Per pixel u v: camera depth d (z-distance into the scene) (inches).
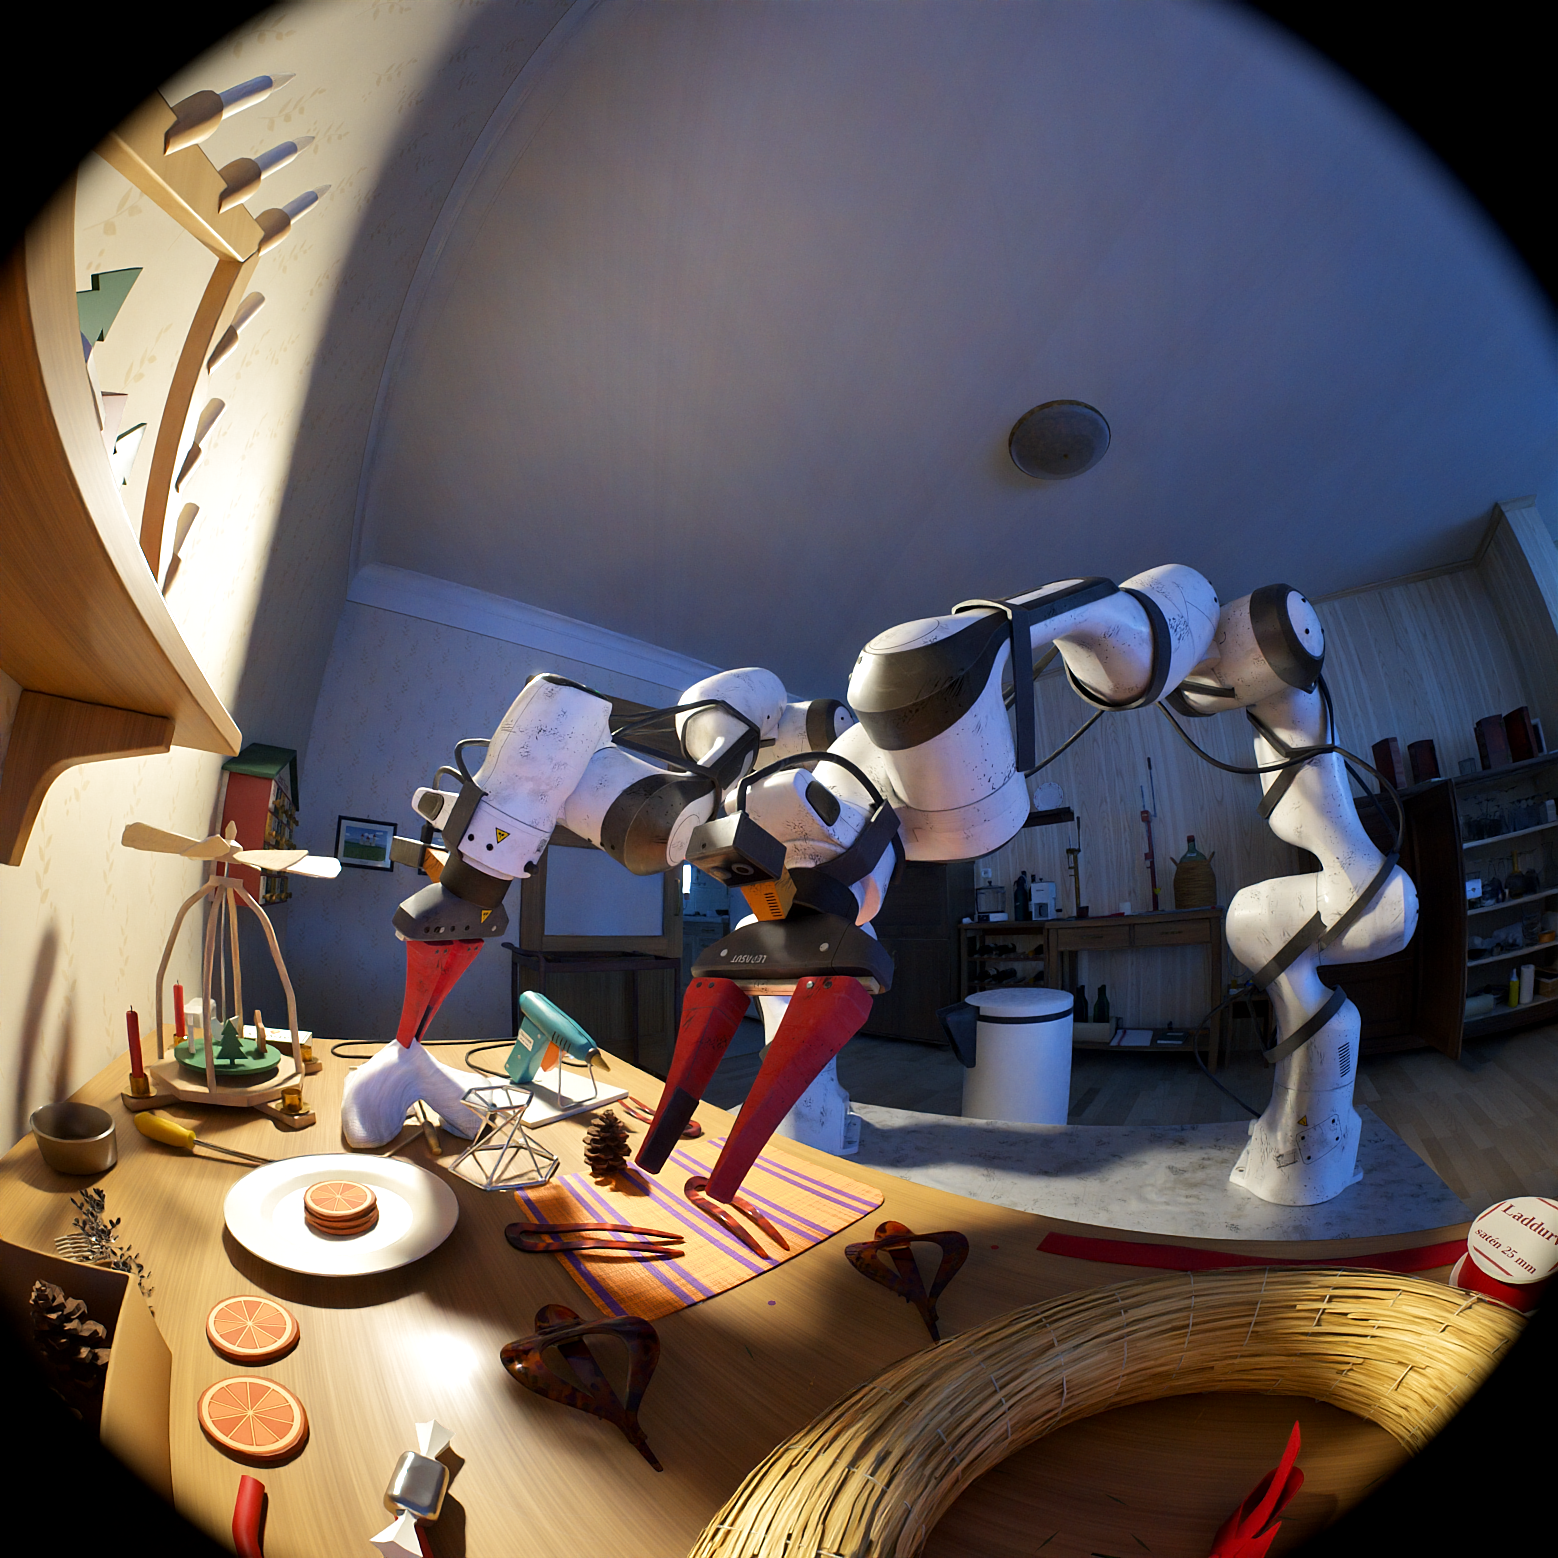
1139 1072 85.14
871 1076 108.02
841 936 11.39
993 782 13.05
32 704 5.33
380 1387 3.66
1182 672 14.79
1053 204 25.79
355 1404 3.00
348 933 72.78
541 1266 8.90
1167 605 14.35
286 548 31.75
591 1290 8.27
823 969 11.07
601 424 59.27
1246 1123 19.88
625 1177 14.18
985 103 16.83
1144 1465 2.03
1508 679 36.38
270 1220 6.64
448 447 58.51
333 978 69.29
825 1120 27.65
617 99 18.02
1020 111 16.67
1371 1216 7.33
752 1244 10.51
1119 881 111.50
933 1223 11.30
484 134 16.33
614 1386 5.42
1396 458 34.37
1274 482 52.36
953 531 81.25
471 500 70.24
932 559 89.55
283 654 41.78
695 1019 11.95
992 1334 4.90
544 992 75.29
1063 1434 3.37
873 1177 14.47
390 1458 2.22
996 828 13.66
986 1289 8.03
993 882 137.46
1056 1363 3.95
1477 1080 22.88
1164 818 105.14
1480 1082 21.94
